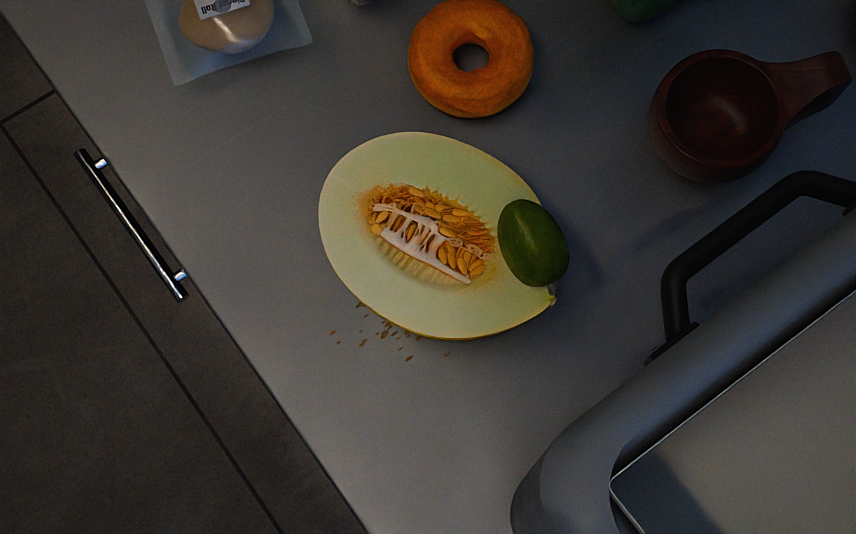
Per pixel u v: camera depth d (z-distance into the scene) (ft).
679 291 2.201
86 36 3.066
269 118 3.007
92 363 5.686
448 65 2.931
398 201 2.712
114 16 3.083
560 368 2.829
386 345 2.842
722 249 2.239
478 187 2.709
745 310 1.982
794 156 2.985
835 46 3.071
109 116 3.005
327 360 2.831
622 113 3.017
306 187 2.955
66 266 5.822
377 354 2.836
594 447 1.910
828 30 3.083
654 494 2.633
